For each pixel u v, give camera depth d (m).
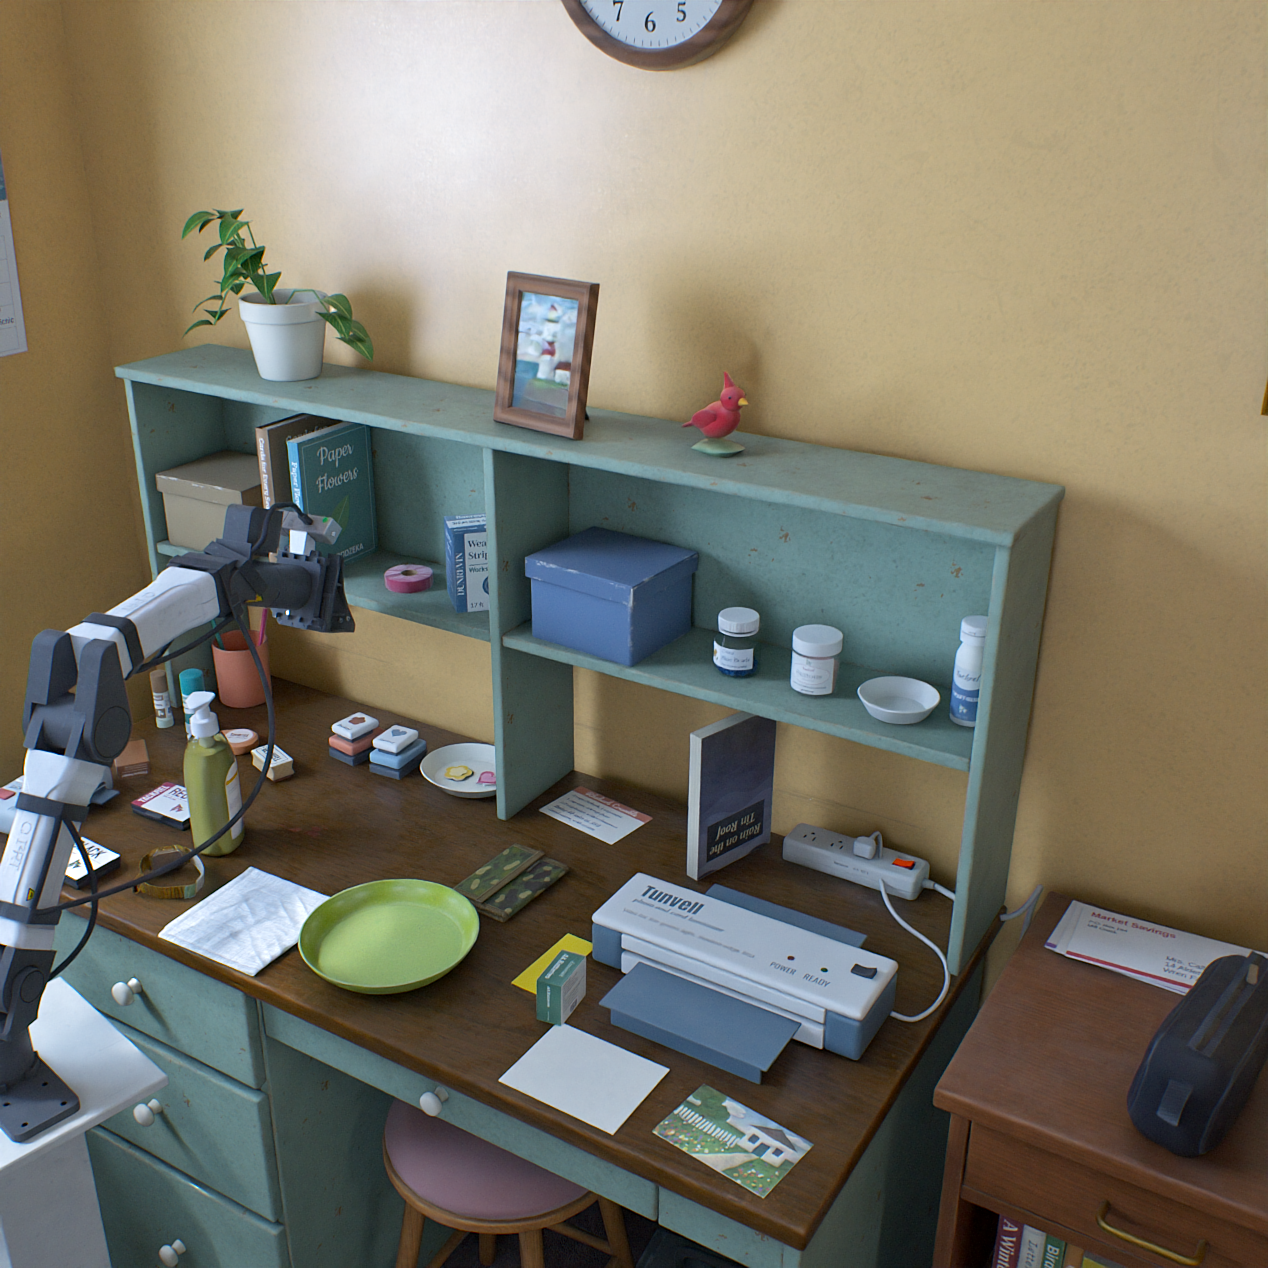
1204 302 1.402
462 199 1.824
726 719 1.734
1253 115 1.323
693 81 1.602
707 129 1.614
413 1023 1.521
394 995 1.564
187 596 1.569
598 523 1.843
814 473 1.541
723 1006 1.503
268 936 1.654
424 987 1.577
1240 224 1.361
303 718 2.167
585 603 1.710
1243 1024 1.300
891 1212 1.608
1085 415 1.502
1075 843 1.685
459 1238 1.988
